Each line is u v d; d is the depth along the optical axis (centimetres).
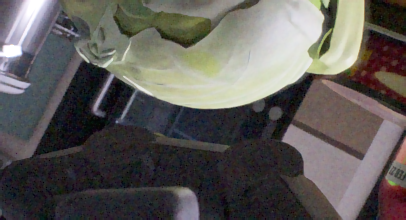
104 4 32.0
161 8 30.7
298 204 20.7
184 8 30.6
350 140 265.1
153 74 34.0
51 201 23.1
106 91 348.0
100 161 23.4
